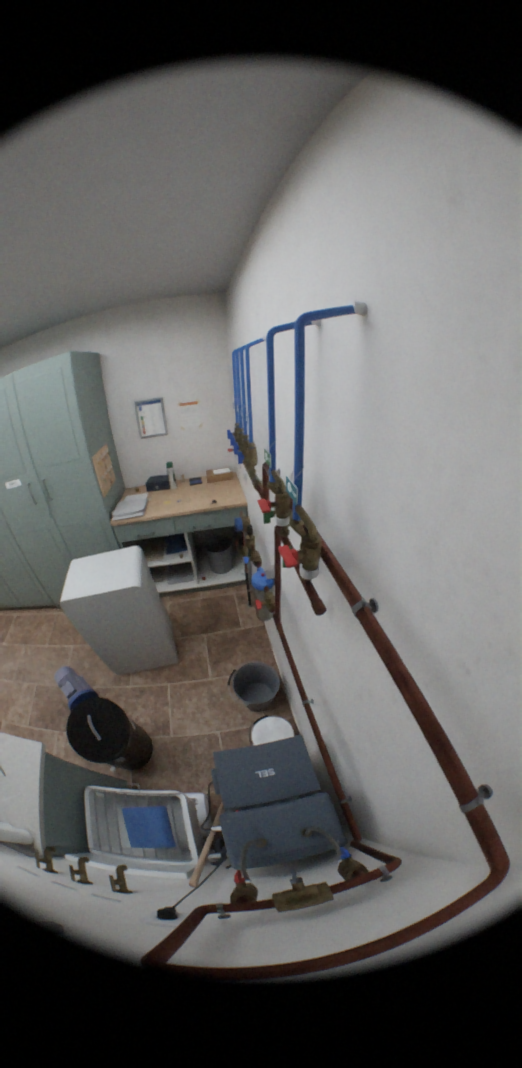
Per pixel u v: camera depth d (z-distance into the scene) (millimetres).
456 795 120
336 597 622
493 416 180
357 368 383
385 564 407
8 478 1406
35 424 1304
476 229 93
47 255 453
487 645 207
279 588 922
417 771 287
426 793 246
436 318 203
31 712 1191
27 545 1704
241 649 1910
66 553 1837
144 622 1460
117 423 1994
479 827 73
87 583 1305
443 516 273
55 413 1320
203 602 2319
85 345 1573
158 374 1881
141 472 2274
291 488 456
